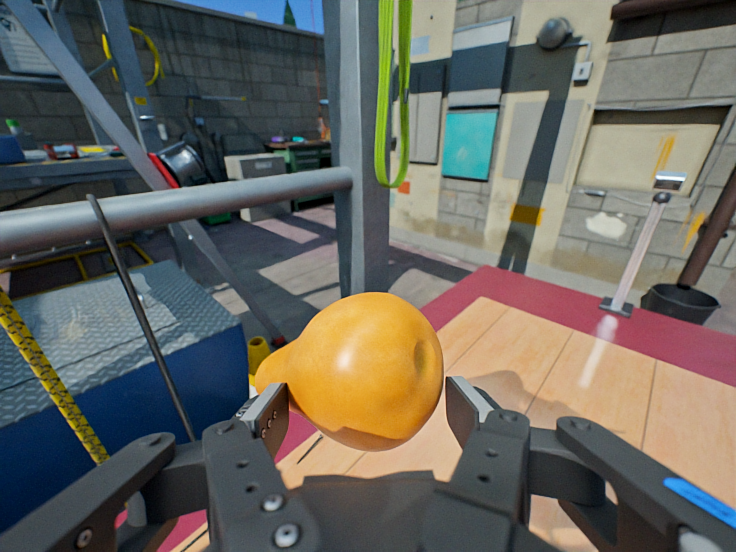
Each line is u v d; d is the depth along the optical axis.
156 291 1.259
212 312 1.113
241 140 4.018
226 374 1.083
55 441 0.780
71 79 0.857
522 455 0.067
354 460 0.402
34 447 0.753
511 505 0.053
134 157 1.007
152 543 0.077
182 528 0.339
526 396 0.492
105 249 3.045
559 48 1.797
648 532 0.061
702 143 1.603
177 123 3.470
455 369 0.548
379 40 0.538
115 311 1.111
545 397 0.490
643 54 1.576
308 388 0.112
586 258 2.059
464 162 2.388
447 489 0.054
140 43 3.054
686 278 1.670
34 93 2.673
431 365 0.125
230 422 0.093
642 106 1.641
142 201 0.419
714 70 1.438
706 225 1.569
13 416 0.721
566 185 2.000
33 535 0.056
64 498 0.065
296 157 4.000
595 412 0.464
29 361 0.376
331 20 0.571
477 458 0.066
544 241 2.208
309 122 4.637
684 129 1.631
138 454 0.080
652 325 0.663
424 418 0.120
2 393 0.784
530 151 2.073
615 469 0.069
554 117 1.919
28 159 1.711
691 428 0.438
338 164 0.688
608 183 1.926
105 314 1.094
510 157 2.173
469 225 2.575
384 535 0.055
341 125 0.642
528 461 0.087
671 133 1.668
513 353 0.584
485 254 2.562
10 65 2.531
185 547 0.318
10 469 0.732
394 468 0.392
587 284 2.108
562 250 2.146
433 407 0.124
